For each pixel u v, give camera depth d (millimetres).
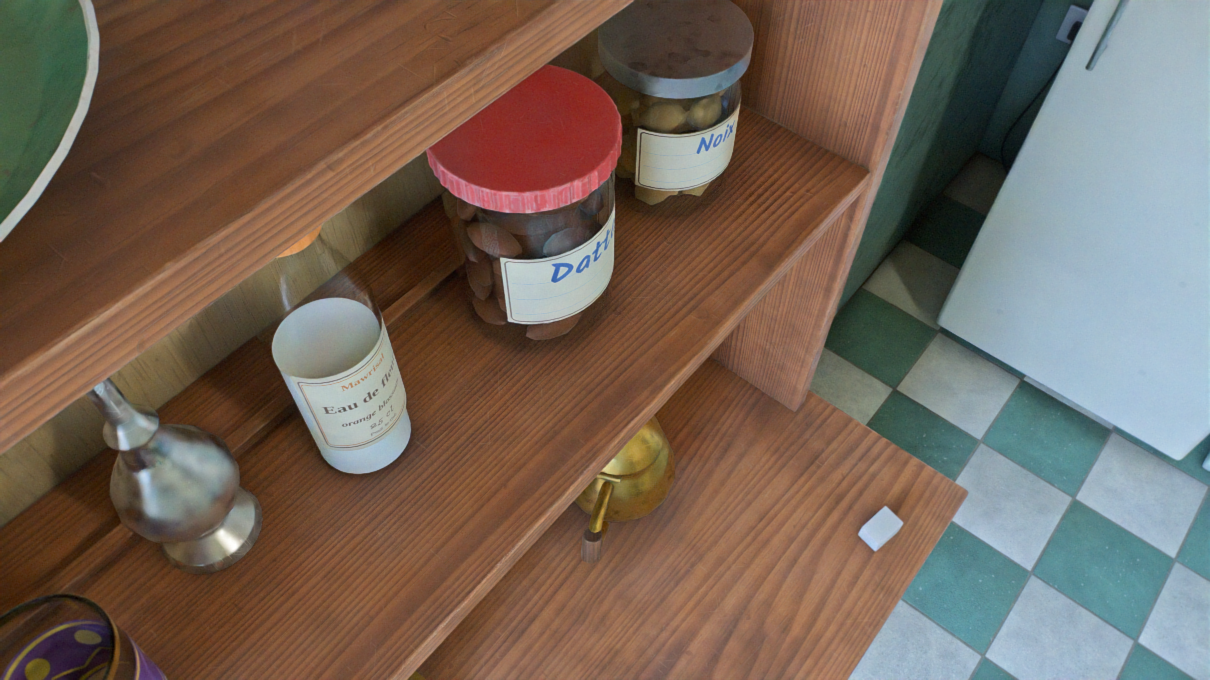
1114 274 1623
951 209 2260
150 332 207
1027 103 2210
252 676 441
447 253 603
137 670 384
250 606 461
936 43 1510
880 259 2132
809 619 795
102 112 232
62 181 217
